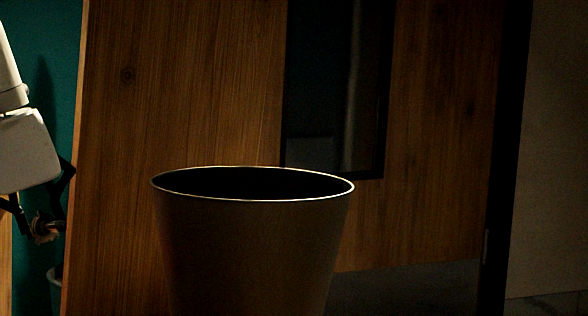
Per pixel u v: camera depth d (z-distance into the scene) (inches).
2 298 142.14
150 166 99.20
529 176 201.13
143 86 96.77
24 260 173.13
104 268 100.66
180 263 86.69
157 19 95.40
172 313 88.86
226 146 101.07
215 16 97.05
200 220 85.10
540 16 195.24
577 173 204.49
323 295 88.66
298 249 85.98
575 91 200.78
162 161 99.44
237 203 84.40
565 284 208.59
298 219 85.35
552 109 199.91
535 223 203.60
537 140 200.17
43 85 168.70
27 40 166.57
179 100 98.25
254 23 98.44
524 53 195.07
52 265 174.79
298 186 91.75
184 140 99.54
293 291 86.75
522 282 205.25
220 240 85.19
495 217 199.89
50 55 168.15
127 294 102.19
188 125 99.24
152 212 100.59
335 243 87.88
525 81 196.87
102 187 98.29
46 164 93.36
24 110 93.15
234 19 97.71
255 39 98.92
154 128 98.26
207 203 84.64
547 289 207.44
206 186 91.44
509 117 196.66
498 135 197.24
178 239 86.21
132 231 100.49
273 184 92.06
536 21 195.18
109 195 98.73
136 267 101.69
